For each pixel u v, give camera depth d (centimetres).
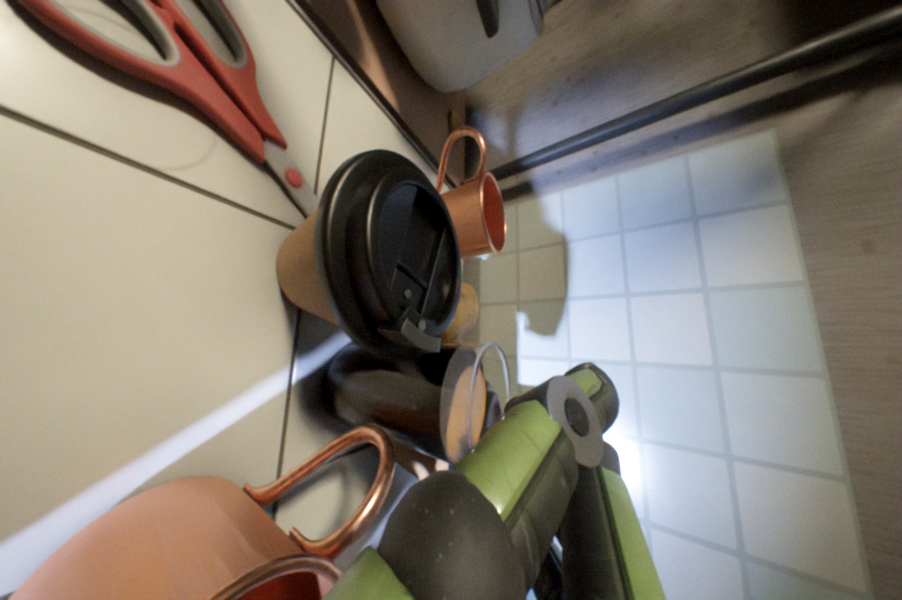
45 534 8.4
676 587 22.8
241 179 14.1
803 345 20.8
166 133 11.6
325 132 19.2
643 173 29.3
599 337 29.3
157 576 6.5
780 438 20.7
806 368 20.5
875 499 17.9
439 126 35.5
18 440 8.1
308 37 18.3
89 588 6.6
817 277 20.9
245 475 13.5
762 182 23.6
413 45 25.3
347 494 18.9
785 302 21.7
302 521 15.9
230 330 13.3
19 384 8.2
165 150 11.5
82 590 6.6
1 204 8.1
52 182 8.9
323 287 8.8
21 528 8.1
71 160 9.3
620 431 26.9
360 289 9.0
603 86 33.5
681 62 28.9
